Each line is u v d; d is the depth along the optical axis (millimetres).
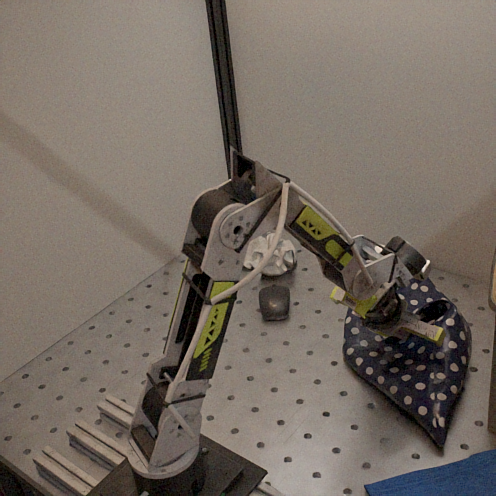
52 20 1073
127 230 1331
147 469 825
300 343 1183
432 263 1330
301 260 1408
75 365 1199
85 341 1254
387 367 1054
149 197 1356
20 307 1172
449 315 1068
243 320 1256
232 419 1048
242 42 1363
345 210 1406
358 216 1392
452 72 1113
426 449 958
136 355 1204
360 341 1123
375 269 895
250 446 998
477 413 1005
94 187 1234
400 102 1202
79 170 1196
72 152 1173
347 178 1362
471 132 1144
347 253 852
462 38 1076
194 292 825
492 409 946
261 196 742
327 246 827
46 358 1226
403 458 949
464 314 1202
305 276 1357
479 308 1219
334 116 1308
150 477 829
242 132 1486
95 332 1274
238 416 1052
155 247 1410
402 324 1016
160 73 1290
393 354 1088
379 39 1168
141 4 1209
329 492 915
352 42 1204
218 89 1427
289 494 919
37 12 1048
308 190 1445
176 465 832
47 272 1199
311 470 949
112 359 1202
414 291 1195
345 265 860
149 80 1272
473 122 1133
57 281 1223
